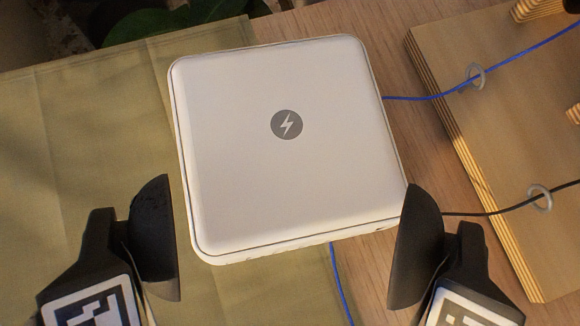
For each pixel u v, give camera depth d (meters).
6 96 0.206
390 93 0.226
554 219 0.197
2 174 0.194
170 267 0.109
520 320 0.084
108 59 0.217
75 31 1.071
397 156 0.184
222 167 0.172
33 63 0.917
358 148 0.180
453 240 0.119
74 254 0.186
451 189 0.212
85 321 0.090
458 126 0.208
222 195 0.168
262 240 0.165
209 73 0.185
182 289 0.185
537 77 0.221
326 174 0.175
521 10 0.222
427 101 0.227
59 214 0.191
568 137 0.211
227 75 0.186
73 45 1.058
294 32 0.233
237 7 0.453
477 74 0.200
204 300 0.184
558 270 0.189
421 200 0.116
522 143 0.208
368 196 0.174
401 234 0.109
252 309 0.185
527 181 0.202
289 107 0.183
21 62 0.853
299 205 0.170
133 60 0.218
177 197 0.198
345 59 0.194
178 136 0.178
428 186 0.211
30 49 0.925
